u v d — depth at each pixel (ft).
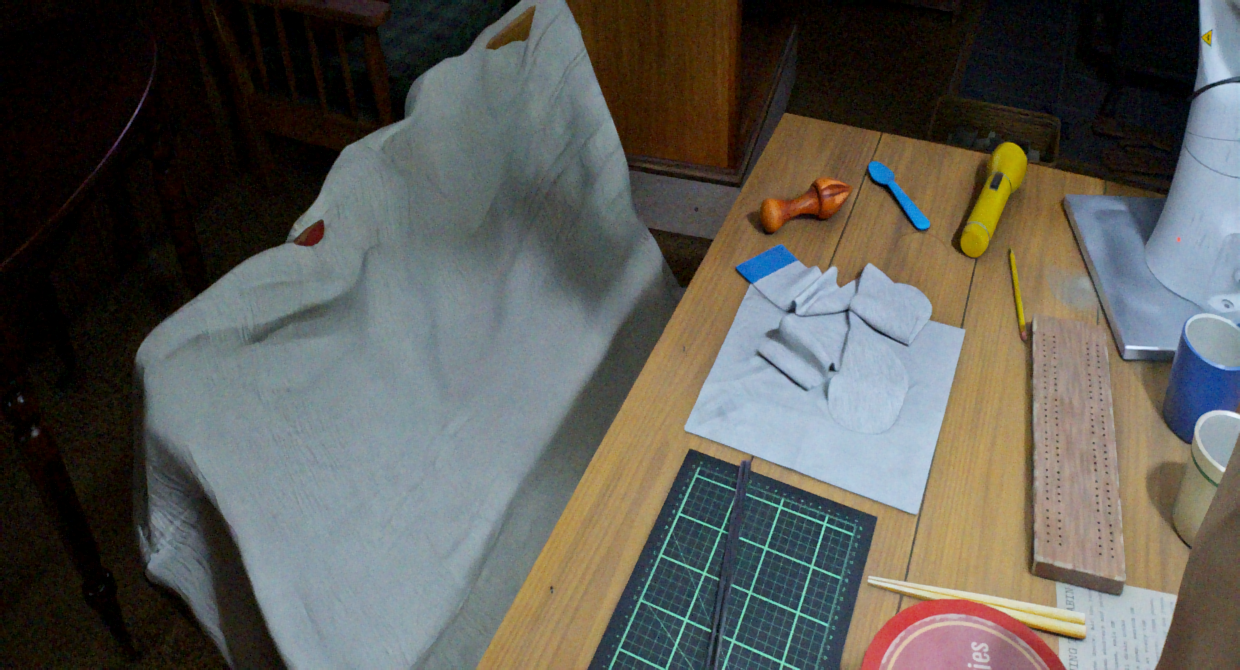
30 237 4.773
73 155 5.374
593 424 4.994
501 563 4.365
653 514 3.225
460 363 4.745
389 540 4.015
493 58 4.787
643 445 3.456
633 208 5.459
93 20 6.872
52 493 5.214
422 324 4.297
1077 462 3.206
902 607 2.921
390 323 4.165
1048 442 3.278
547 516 4.567
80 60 6.357
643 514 3.227
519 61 4.971
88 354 8.165
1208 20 3.482
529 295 5.055
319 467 3.765
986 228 4.120
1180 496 3.027
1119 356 3.672
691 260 8.721
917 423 3.458
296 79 9.119
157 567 3.260
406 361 4.259
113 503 6.906
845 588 2.957
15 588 6.350
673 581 3.004
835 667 2.765
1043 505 3.083
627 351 5.332
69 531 5.372
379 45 8.259
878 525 3.149
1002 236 4.271
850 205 4.507
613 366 5.233
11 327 4.817
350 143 8.924
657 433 3.496
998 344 3.757
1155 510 3.127
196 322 3.258
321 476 3.760
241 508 3.230
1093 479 3.148
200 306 3.306
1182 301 3.789
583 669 2.821
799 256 4.237
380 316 4.131
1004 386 3.587
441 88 4.390
